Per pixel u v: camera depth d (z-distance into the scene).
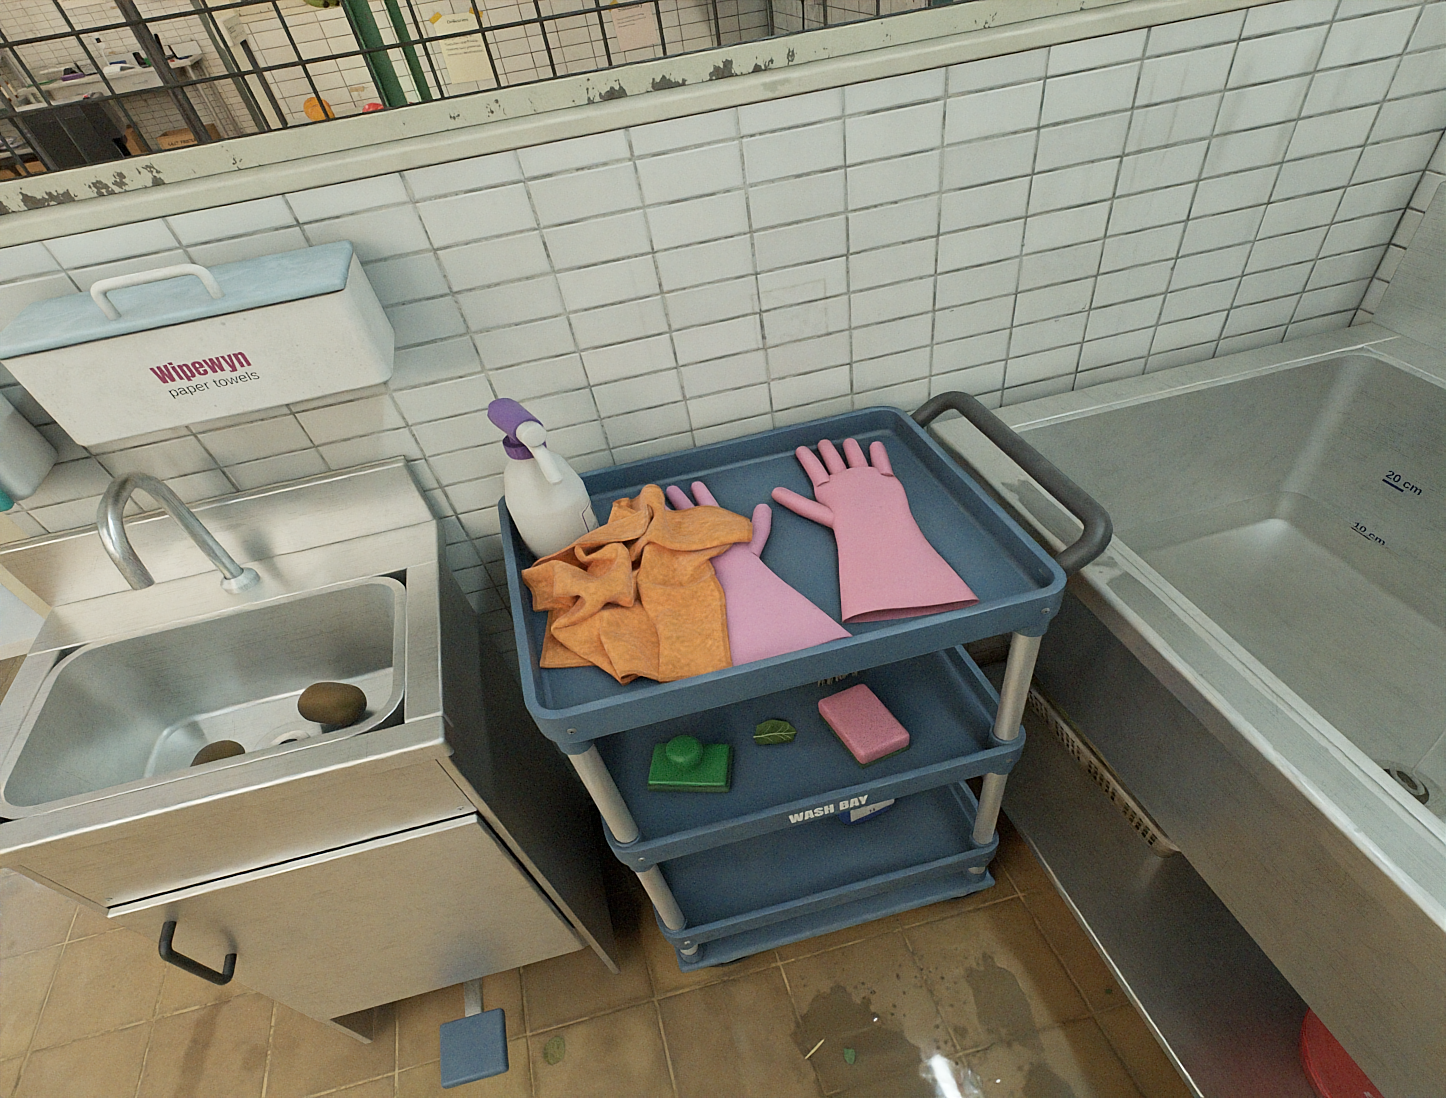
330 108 2.501
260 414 0.850
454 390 0.882
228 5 0.648
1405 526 1.038
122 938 1.483
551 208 0.771
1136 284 0.993
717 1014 1.256
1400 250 1.029
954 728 0.989
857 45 0.766
